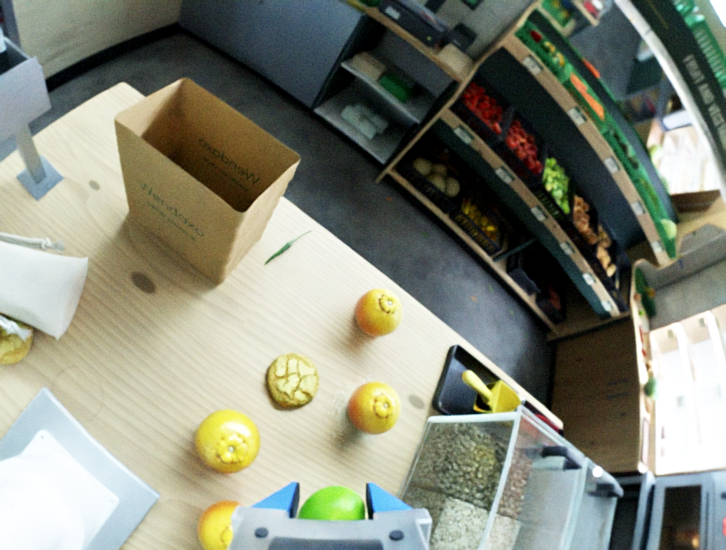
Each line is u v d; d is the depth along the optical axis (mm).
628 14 873
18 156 331
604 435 1347
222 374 388
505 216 2360
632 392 1337
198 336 392
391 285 576
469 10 1379
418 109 1694
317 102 1787
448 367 540
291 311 468
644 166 1427
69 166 375
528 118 1706
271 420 392
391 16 1218
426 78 1851
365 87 2101
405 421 481
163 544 262
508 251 1897
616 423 1320
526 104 1644
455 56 1235
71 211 359
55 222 342
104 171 403
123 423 305
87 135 406
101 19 1086
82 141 398
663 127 1133
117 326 345
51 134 372
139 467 293
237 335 417
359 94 2145
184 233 363
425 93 1859
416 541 93
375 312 458
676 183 1302
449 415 501
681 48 639
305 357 439
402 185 1971
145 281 383
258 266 471
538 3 1062
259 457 365
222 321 415
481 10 1346
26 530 112
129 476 274
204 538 250
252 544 90
